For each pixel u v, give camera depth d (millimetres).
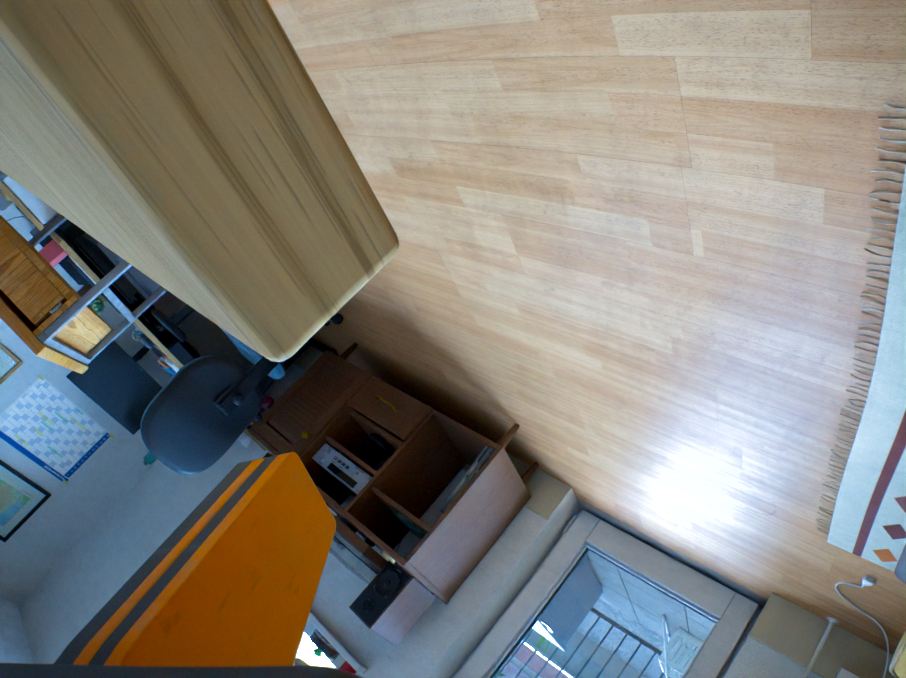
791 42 644
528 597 2368
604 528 2449
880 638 1568
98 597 3072
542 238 1321
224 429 2366
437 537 2128
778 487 1386
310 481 115
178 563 83
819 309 915
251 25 65
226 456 3482
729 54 713
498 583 2322
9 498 3084
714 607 2049
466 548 2285
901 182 668
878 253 763
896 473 1039
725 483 1558
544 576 2405
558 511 2468
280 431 2766
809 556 1520
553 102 994
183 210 66
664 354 1325
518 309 1644
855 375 955
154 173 63
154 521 3331
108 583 3120
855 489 1166
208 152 66
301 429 2707
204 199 68
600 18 804
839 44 606
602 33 822
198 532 91
